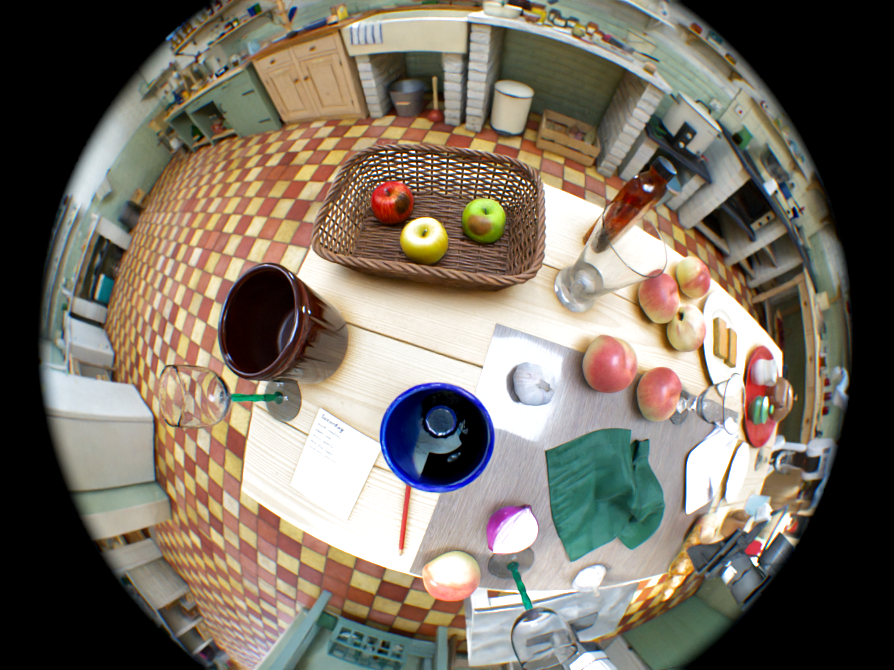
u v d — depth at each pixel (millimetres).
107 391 657
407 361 362
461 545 309
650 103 653
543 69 1050
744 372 344
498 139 1406
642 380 320
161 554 717
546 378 306
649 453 327
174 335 1181
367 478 332
